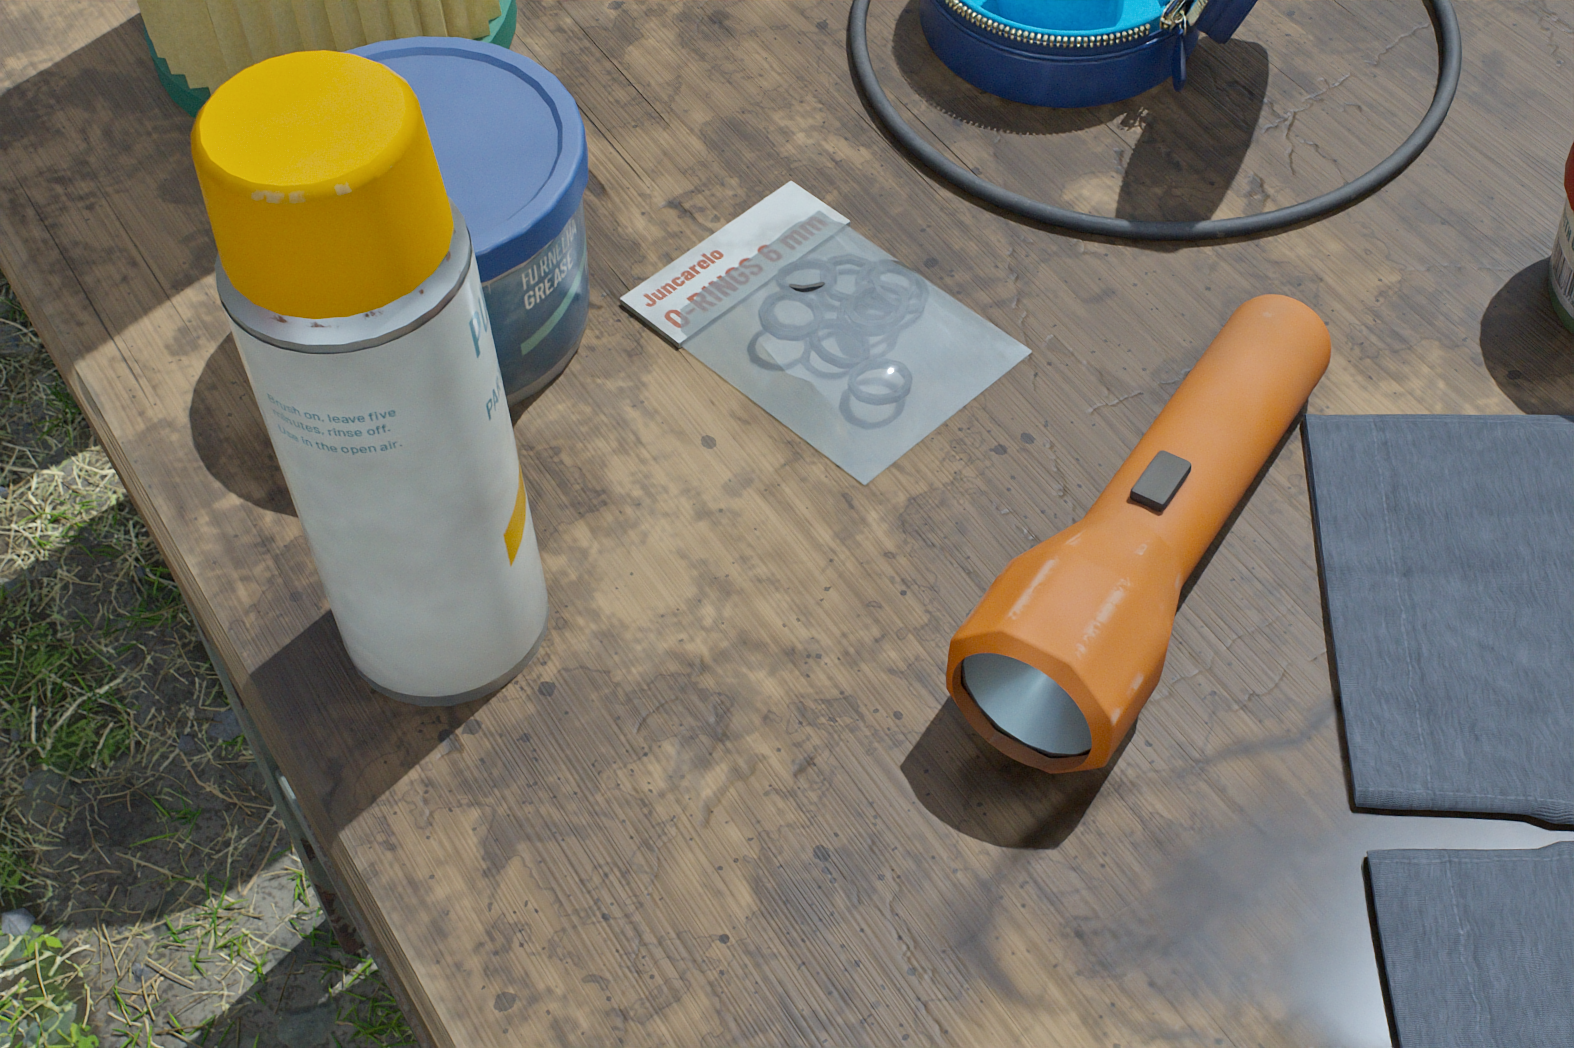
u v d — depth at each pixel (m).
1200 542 0.623
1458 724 0.609
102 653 1.686
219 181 0.477
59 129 0.803
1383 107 0.794
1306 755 0.609
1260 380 0.655
